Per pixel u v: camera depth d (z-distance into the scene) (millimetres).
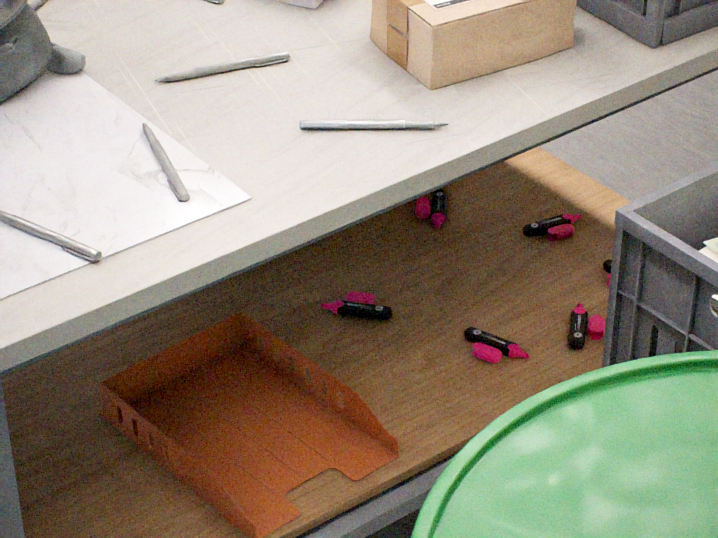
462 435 2509
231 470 2443
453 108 2130
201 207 1947
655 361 1550
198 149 2053
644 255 2133
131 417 2469
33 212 1939
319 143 2063
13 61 2102
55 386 2600
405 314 2745
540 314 2745
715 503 1415
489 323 2726
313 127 2085
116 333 2705
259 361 2642
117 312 1821
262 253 1913
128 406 2462
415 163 2027
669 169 3488
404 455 2474
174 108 2130
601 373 1537
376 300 2775
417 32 2151
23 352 1766
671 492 1426
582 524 1395
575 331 2683
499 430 1475
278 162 2029
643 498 1420
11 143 2059
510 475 1443
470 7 2151
